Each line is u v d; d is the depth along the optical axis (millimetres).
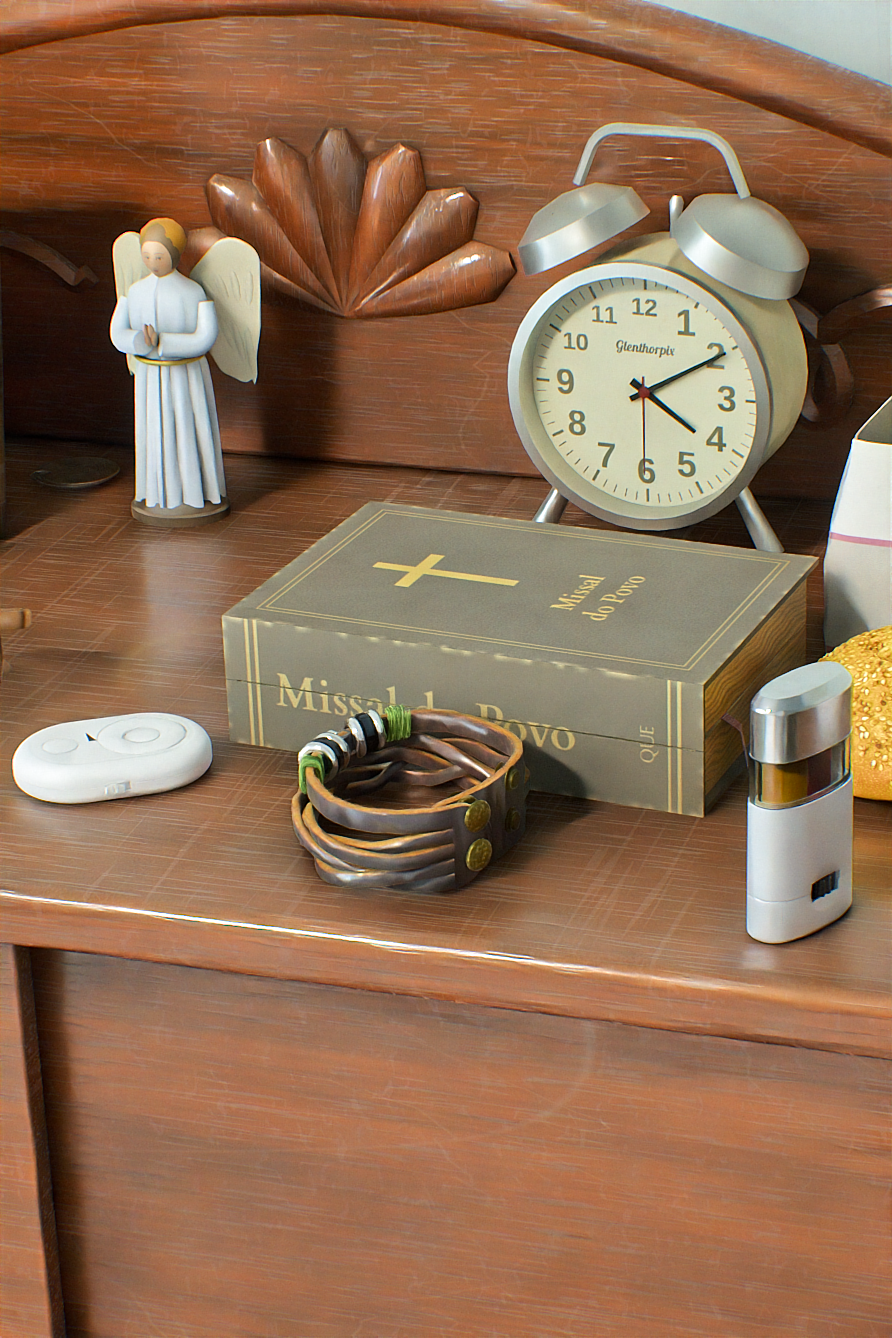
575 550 1018
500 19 1130
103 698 1028
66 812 952
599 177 1146
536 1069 919
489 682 947
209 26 1170
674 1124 911
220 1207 974
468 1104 931
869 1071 884
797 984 843
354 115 1166
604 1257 937
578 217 1082
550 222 1088
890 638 949
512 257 1168
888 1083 884
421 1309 965
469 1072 926
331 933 881
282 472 1218
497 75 1143
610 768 941
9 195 1223
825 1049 846
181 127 1189
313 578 1003
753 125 1121
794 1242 914
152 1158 975
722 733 950
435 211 1164
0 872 917
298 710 980
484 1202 942
